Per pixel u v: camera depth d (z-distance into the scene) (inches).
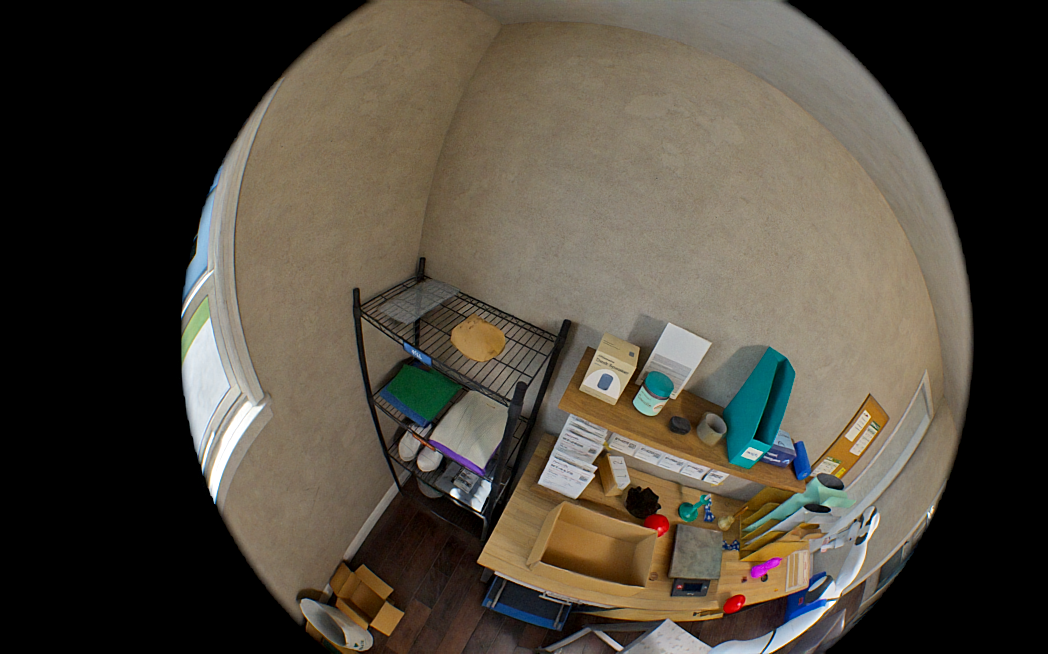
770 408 28.72
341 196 18.27
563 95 23.52
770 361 27.93
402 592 31.20
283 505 13.21
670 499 41.17
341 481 31.17
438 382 40.80
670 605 23.80
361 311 27.01
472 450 33.44
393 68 11.22
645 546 30.06
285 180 8.68
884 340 22.19
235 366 8.45
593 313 35.27
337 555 25.12
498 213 32.44
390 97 14.89
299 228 14.20
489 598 37.25
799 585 21.74
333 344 26.23
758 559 30.13
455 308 40.51
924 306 13.18
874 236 17.42
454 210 33.54
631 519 36.49
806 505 26.84
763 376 28.34
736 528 37.40
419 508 53.73
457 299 39.70
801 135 16.82
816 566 44.81
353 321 29.21
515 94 24.26
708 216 26.52
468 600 37.93
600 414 28.22
